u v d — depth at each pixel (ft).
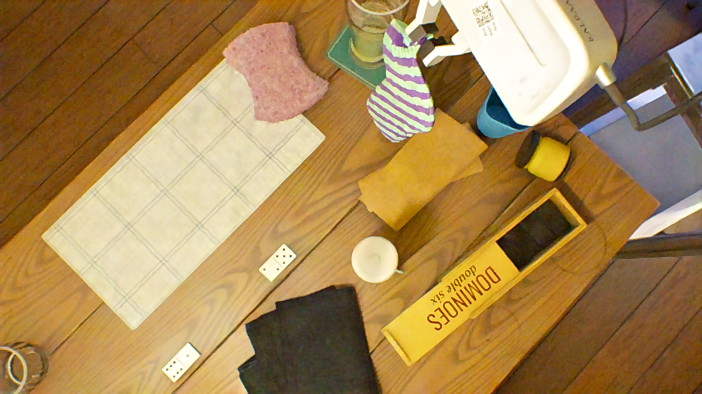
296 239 2.784
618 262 6.090
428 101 1.708
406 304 2.757
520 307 2.766
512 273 2.646
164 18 6.317
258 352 2.649
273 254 2.750
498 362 2.733
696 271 6.094
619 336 5.998
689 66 3.521
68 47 6.257
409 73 1.653
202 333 2.723
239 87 2.866
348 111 2.865
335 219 2.800
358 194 2.816
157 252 2.761
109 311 2.727
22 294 2.729
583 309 6.024
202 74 2.874
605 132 5.411
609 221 2.824
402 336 2.603
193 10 6.334
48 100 6.183
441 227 2.805
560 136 2.870
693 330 6.020
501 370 2.729
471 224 2.809
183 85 2.865
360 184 2.816
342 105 2.868
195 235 2.774
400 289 2.765
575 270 2.792
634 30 6.403
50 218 2.774
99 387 2.685
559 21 1.265
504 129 2.601
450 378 2.720
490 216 2.816
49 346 2.703
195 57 6.271
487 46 1.425
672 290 6.065
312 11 2.924
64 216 2.773
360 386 2.601
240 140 2.834
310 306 2.680
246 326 2.709
